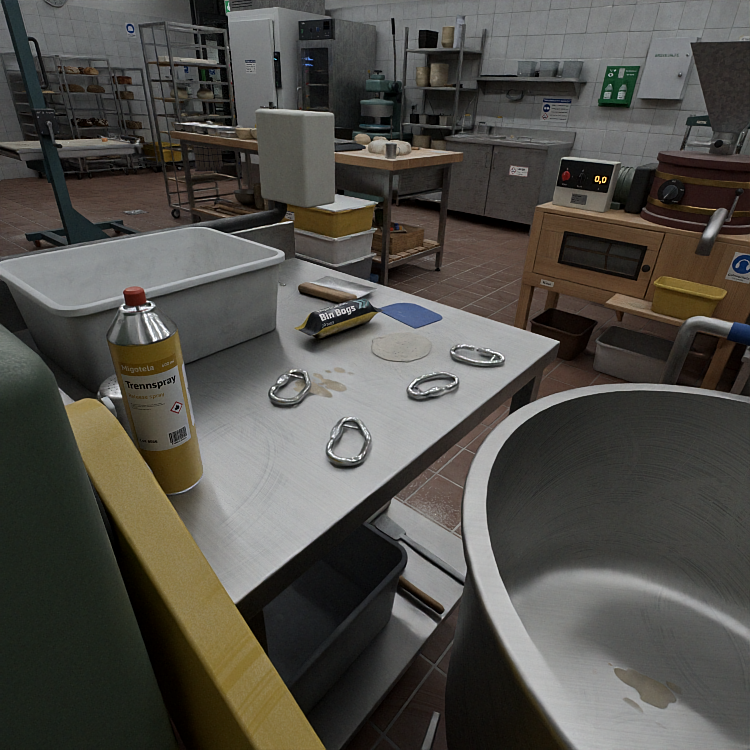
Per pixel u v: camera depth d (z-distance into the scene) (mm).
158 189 6826
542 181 4910
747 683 809
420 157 3270
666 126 4604
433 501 1764
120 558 391
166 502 380
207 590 366
